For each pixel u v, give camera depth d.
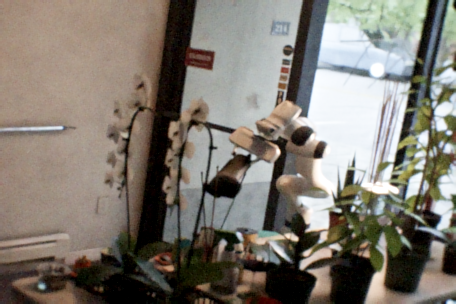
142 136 4.649
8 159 4.100
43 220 4.355
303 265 2.958
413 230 2.799
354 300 2.579
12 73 3.975
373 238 2.512
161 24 4.505
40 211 4.325
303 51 3.823
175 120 4.619
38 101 4.119
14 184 4.167
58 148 4.285
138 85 2.279
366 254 3.184
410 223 2.762
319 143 3.395
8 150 4.085
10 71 3.964
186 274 2.174
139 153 4.671
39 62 4.058
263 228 4.159
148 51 4.499
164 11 4.493
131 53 4.425
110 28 4.285
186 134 2.144
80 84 4.260
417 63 4.505
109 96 4.409
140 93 2.319
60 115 4.233
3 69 3.936
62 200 4.401
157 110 4.639
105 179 2.448
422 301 2.736
